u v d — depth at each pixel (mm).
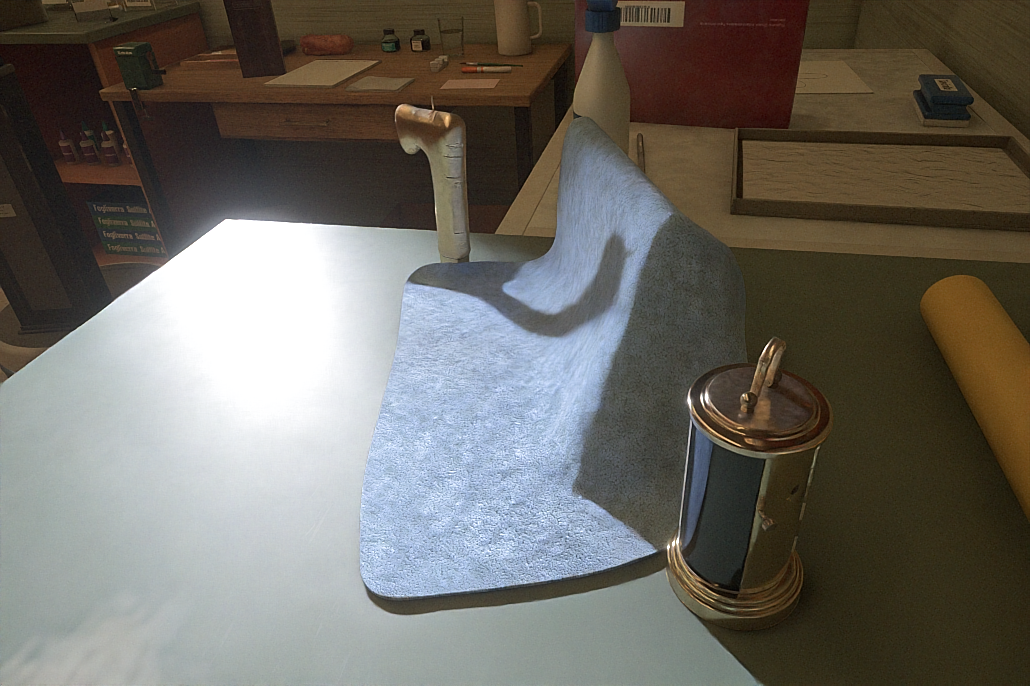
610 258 408
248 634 302
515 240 613
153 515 363
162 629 306
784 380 269
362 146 2550
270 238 642
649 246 357
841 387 422
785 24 873
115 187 2573
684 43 928
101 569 335
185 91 1895
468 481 369
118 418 432
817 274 537
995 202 714
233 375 464
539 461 377
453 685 278
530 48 2076
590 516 345
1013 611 293
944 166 802
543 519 345
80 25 2050
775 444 243
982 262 540
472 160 2482
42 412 440
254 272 587
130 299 558
